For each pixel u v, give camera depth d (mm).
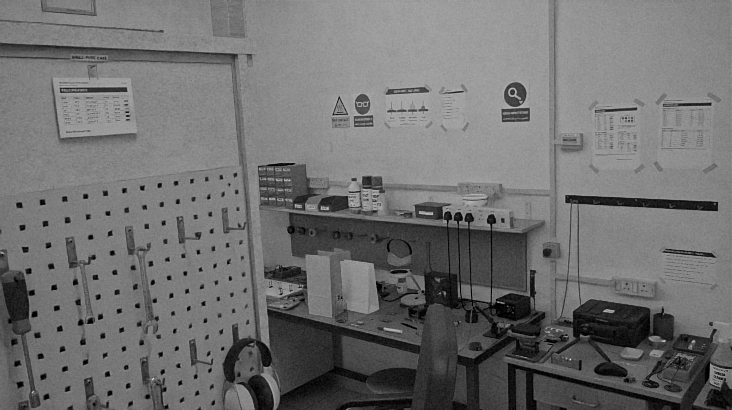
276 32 4025
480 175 3229
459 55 3200
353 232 3838
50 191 1082
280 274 3968
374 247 3749
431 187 3417
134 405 1231
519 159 3075
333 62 3753
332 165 3888
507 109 3073
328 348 3955
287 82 4030
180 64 1287
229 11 1368
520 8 2954
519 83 3013
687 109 2563
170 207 1267
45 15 3297
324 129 3884
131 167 1216
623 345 2625
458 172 3311
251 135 1418
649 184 2704
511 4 2980
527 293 3159
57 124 1103
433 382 1829
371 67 3575
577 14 2789
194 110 1319
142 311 1232
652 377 2332
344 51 3685
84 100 1128
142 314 1232
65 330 1117
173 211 1273
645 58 2637
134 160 1220
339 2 3653
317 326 3148
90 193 1137
